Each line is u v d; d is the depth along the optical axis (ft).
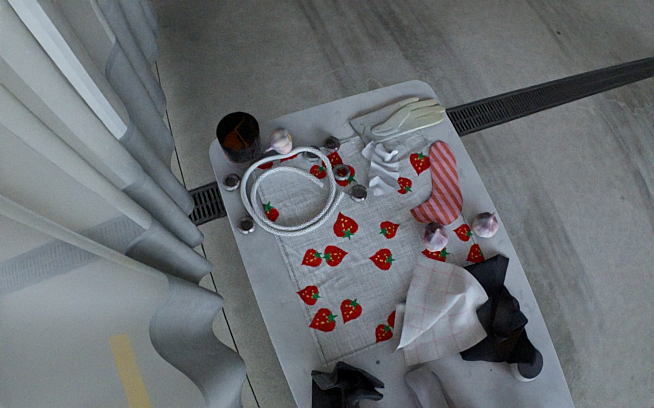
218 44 5.714
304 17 6.018
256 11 5.993
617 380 4.523
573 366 4.568
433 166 2.601
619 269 5.087
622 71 6.522
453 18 6.335
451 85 5.818
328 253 2.365
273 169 2.474
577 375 4.529
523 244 5.079
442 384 2.102
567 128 5.812
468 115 5.668
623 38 6.917
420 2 6.386
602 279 5.011
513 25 6.473
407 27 6.139
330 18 6.054
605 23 6.986
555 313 4.797
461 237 2.469
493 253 2.457
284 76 5.600
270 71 5.611
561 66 6.277
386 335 2.239
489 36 6.286
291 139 2.480
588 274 5.018
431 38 6.109
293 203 2.449
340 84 5.630
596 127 5.907
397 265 2.378
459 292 2.230
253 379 4.279
